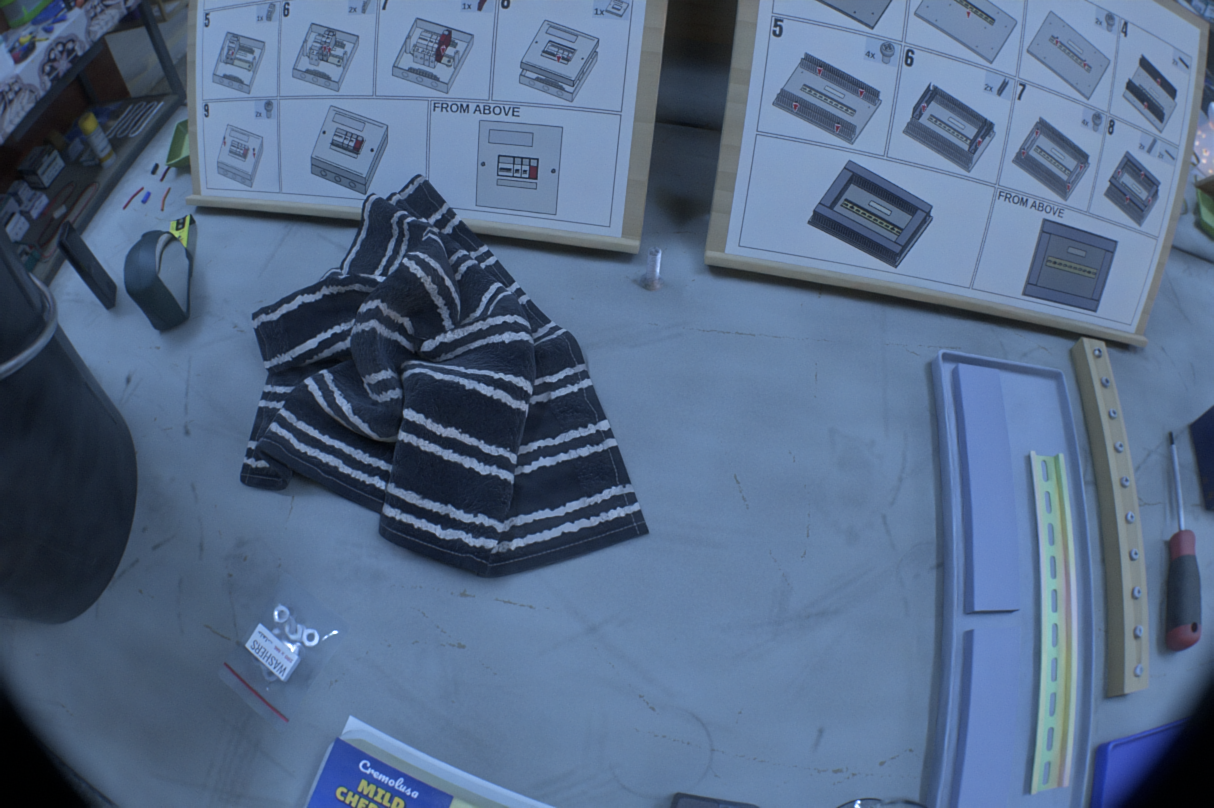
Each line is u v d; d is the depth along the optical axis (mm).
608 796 272
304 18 434
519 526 360
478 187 478
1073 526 345
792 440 398
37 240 1349
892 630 323
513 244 492
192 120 486
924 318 456
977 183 414
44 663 267
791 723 294
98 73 1817
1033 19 350
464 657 318
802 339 444
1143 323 427
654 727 296
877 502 372
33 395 241
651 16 406
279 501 367
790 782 273
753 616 333
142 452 378
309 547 350
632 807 268
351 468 377
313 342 407
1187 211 540
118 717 261
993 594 316
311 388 380
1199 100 331
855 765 275
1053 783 239
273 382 413
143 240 409
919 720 287
